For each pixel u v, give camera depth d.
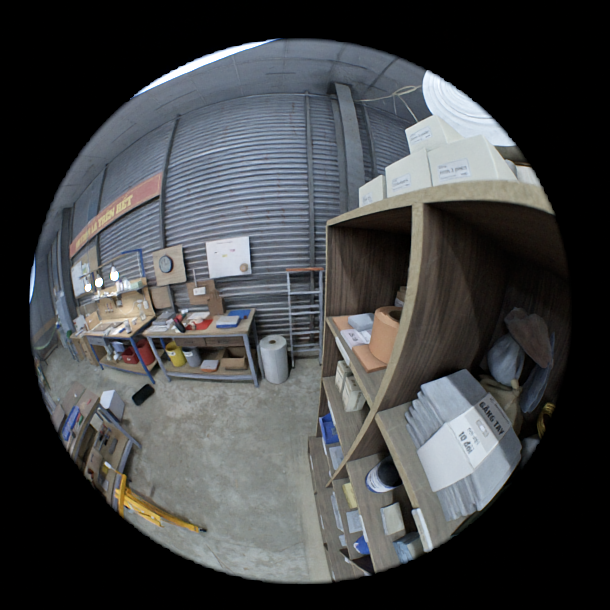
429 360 0.214
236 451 1.148
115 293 1.585
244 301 2.217
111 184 0.952
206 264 1.977
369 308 0.640
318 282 2.246
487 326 0.220
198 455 1.009
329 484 0.579
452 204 0.094
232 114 1.060
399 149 1.471
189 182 1.462
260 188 1.684
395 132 1.301
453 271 0.157
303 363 2.414
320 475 0.740
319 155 1.551
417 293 0.163
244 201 1.728
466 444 0.081
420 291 0.162
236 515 0.529
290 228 1.916
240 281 2.116
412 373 0.219
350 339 0.461
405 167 0.205
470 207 0.079
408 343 0.191
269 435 1.358
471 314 0.193
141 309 1.898
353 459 0.372
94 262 1.384
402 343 0.191
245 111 1.067
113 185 0.989
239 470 0.965
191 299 2.033
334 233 0.516
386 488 0.216
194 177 1.453
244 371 1.970
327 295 0.600
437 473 0.094
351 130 1.098
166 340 2.339
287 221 1.875
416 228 0.143
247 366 2.027
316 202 1.808
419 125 0.115
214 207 1.699
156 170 1.222
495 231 0.096
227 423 1.438
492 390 0.158
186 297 2.111
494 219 0.069
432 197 0.108
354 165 1.313
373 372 0.350
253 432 1.376
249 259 1.923
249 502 0.680
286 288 2.235
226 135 1.252
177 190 1.485
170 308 2.136
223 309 1.972
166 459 0.828
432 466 0.110
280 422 1.511
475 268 0.159
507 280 0.182
